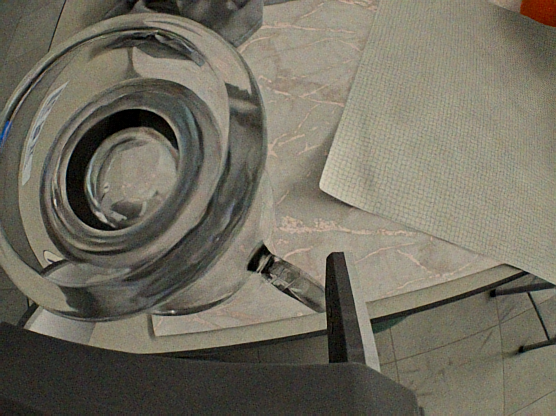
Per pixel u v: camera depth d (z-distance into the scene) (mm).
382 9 434
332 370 63
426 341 1017
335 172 358
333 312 97
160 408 55
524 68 412
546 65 421
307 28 422
